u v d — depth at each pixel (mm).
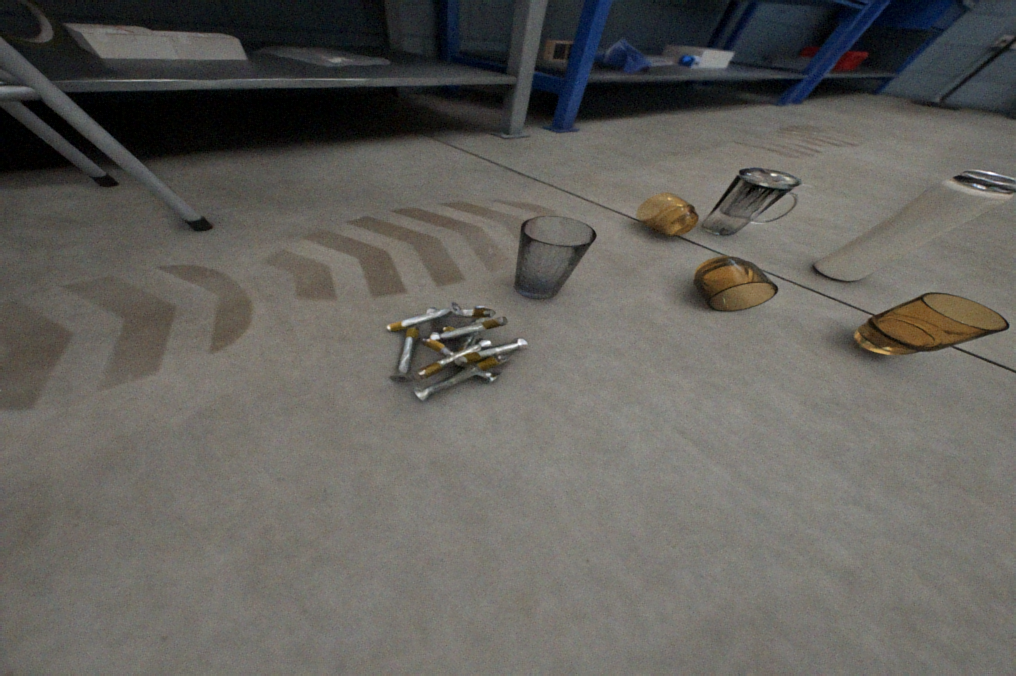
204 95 967
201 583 202
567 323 400
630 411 317
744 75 1396
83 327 336
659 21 1662
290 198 575
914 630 214
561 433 294
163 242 451
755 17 2042
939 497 281
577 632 200
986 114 2421
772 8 2063
